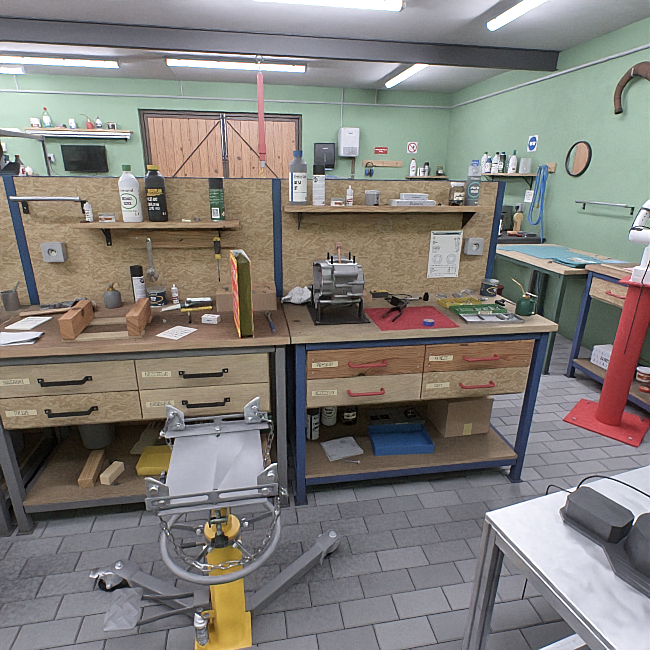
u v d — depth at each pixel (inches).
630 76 130.05
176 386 69.55
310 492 84.48
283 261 88.62
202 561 69.25
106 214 76.30
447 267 94.53
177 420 50.79
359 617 60.84
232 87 230.86
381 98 244.30
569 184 161.64
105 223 75.74
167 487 38.73
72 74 215.13
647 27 127.91
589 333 155.08
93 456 81.15
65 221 79.72
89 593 63.76
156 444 87.94
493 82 208.01
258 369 70.83
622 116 137.68
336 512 79.62
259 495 40.80
